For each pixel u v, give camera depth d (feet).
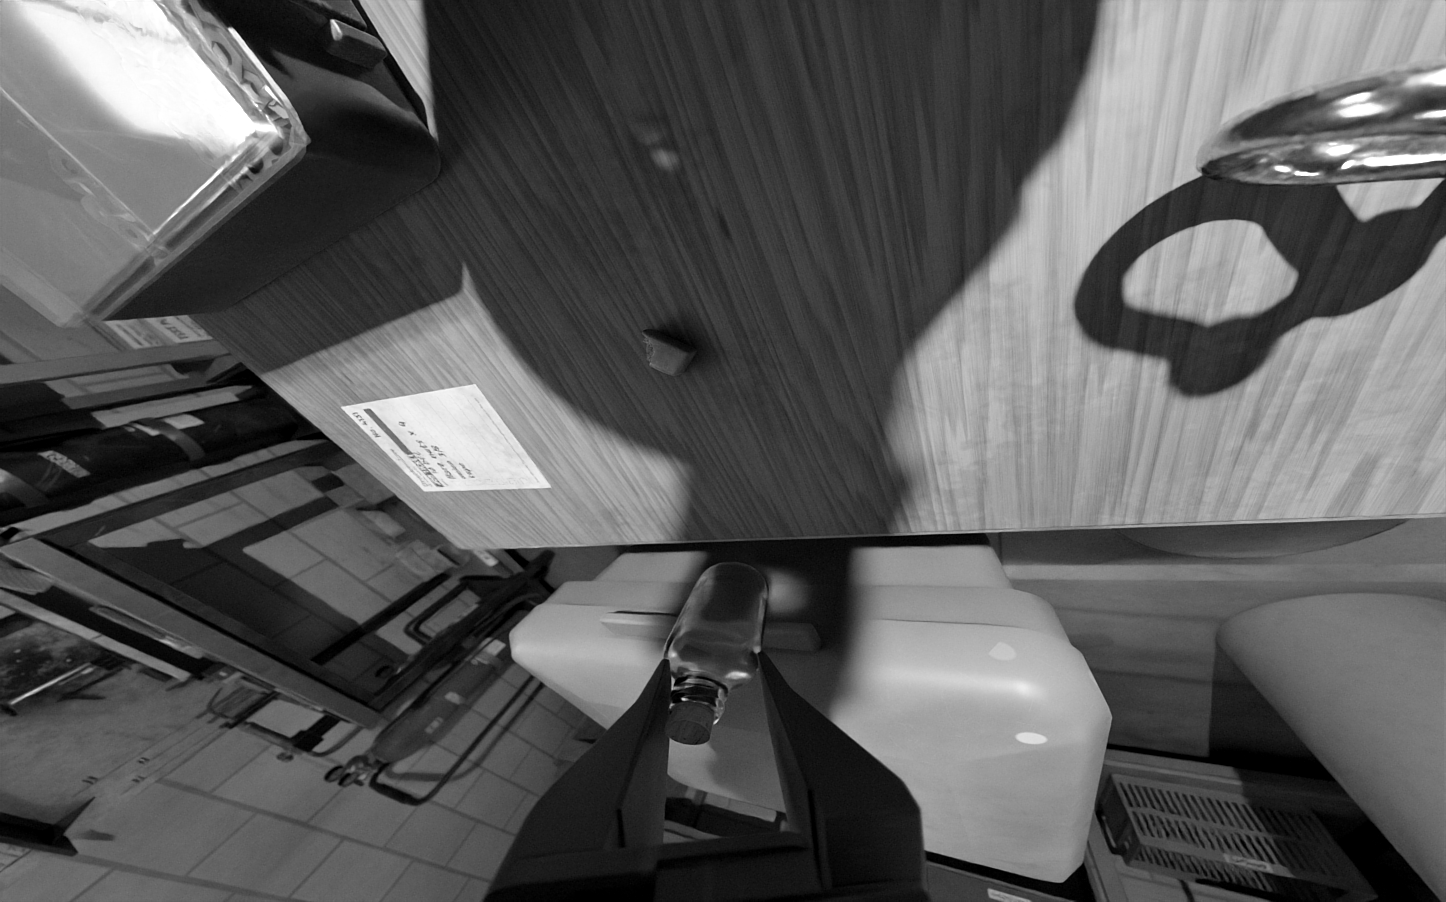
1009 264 0.475
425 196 0.611
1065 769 0.773
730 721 1.030
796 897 0.229
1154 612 3.854
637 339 0.674
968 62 0.384
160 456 4.113
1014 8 0.356
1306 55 0.333
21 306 3.963
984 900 4.104
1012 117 0.399
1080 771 0.786
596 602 1.326
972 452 0.645
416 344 0.818
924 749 0.830
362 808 5.472
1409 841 2.390
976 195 0.444
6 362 3.850
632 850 0.258
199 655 3.296
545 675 1.264
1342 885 3.805
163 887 4.087
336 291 0.783
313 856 5.011
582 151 0.517
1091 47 0.359
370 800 5.556
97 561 2.903
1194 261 0.431
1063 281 0.472
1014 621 0.842
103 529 2.933
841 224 0.494
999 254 0.472
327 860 5.109
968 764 0.815
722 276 0.571
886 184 0.458
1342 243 0.395
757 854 0.255
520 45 0.465
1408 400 0.459
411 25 0.480
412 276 0.713
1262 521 0.599
